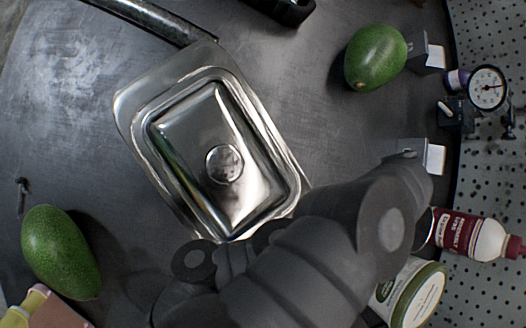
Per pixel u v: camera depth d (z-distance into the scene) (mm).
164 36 175
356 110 254
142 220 189
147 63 183
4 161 131
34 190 149
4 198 131
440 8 331
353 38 212
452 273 272
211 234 186
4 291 118
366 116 259
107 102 174
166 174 173
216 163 138
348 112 250
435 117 309
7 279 124
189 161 152
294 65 227
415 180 51
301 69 230
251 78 214
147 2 158
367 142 261
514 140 200
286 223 80
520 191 181
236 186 163
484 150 259
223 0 201
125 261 184
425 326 280
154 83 165
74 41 155
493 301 173
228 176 141
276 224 80
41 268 100
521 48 164
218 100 157
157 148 153
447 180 329
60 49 150
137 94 161
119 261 182
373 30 193
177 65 169
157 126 146
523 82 173
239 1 206
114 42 171
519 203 179
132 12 156
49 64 147
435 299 223
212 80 161
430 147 255
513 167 199
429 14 312
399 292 215
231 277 67
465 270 249
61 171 161
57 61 150
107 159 177
